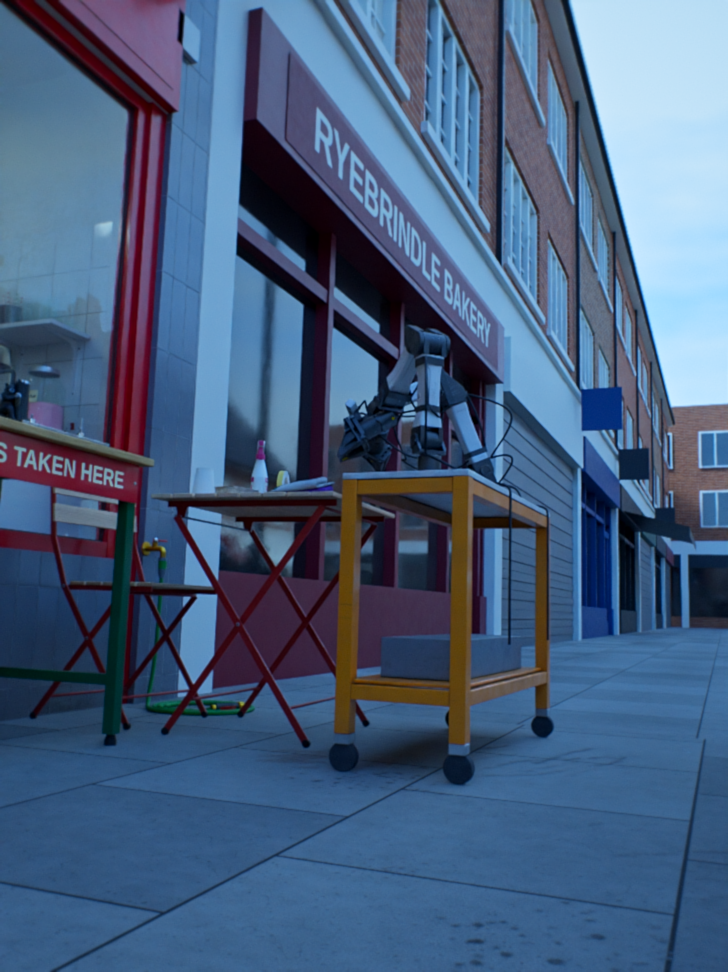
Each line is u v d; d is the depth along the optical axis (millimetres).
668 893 1268
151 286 3636
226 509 2966
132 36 3453
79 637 3176
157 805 1719
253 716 3144
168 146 3740
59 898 1166
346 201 5347
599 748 2638
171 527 3672
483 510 2810
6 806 1672
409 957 1005
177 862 1345
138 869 1304
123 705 3355
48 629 3031
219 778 2004
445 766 2030
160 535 3599
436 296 7023
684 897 1252
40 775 1975
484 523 3004
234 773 2069
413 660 2227
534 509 2747
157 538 3487
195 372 3871
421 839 1525
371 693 2120
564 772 2217
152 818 1614
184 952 999
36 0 3078
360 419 2639
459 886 1270
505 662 2614
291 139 4668
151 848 1417
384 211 5961
